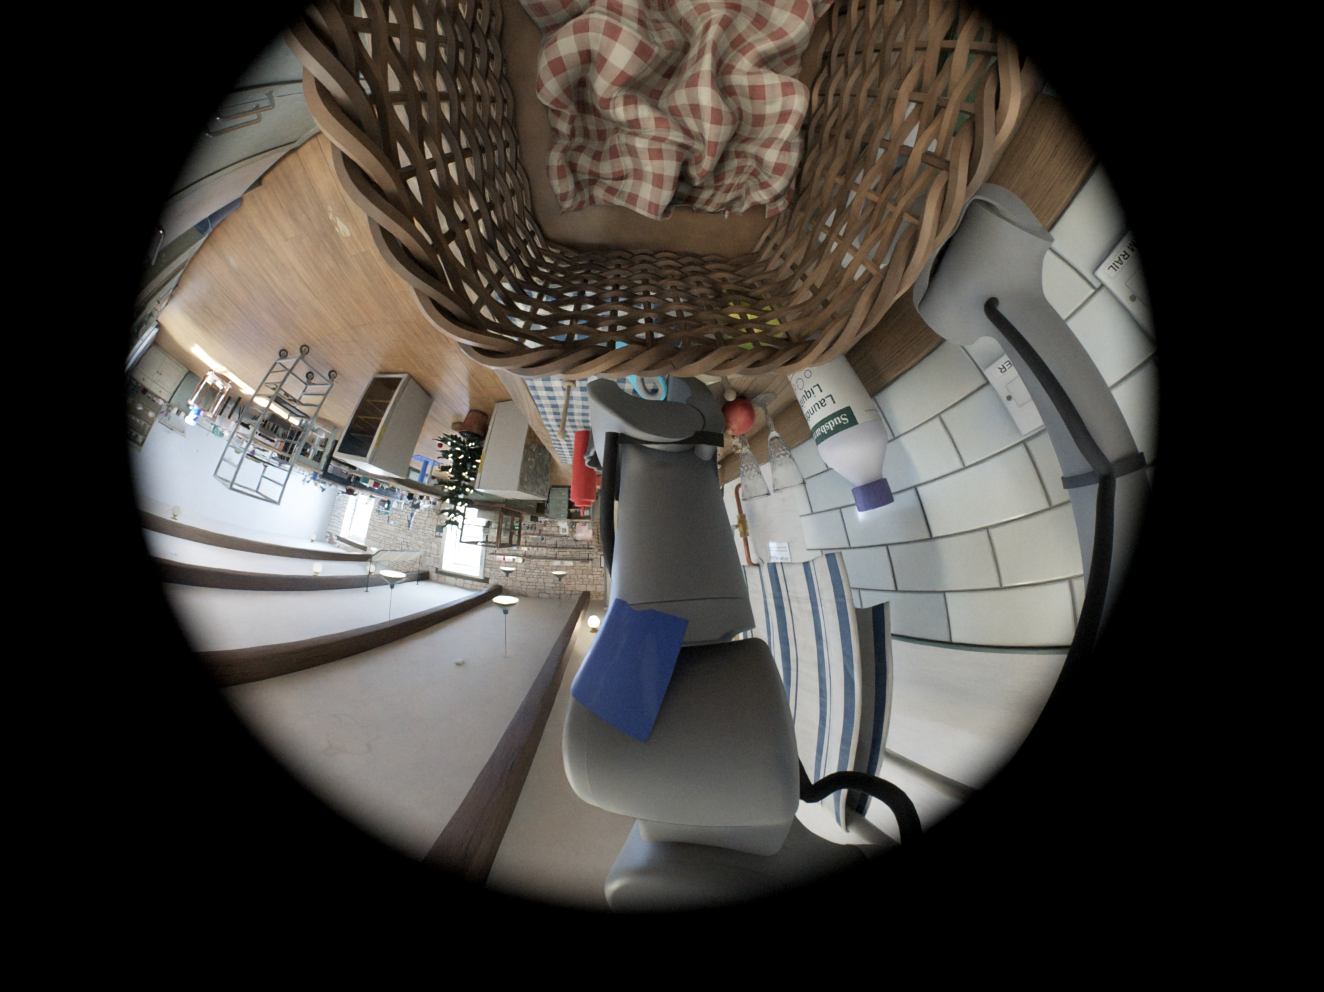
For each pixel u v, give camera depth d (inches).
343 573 86.27
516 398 15.44
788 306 6.08
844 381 9.06
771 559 19.99
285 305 24.41
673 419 5.63
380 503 127.29
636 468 5.02
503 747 18.11
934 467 7.00
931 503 6.79
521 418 72.86
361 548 146.01
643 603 2.63
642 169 4.14
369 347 46.75
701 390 6.96
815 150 3.62
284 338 31.59
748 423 15.44
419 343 50.03
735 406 15.79
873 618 4.57
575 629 100.36
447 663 50.24
